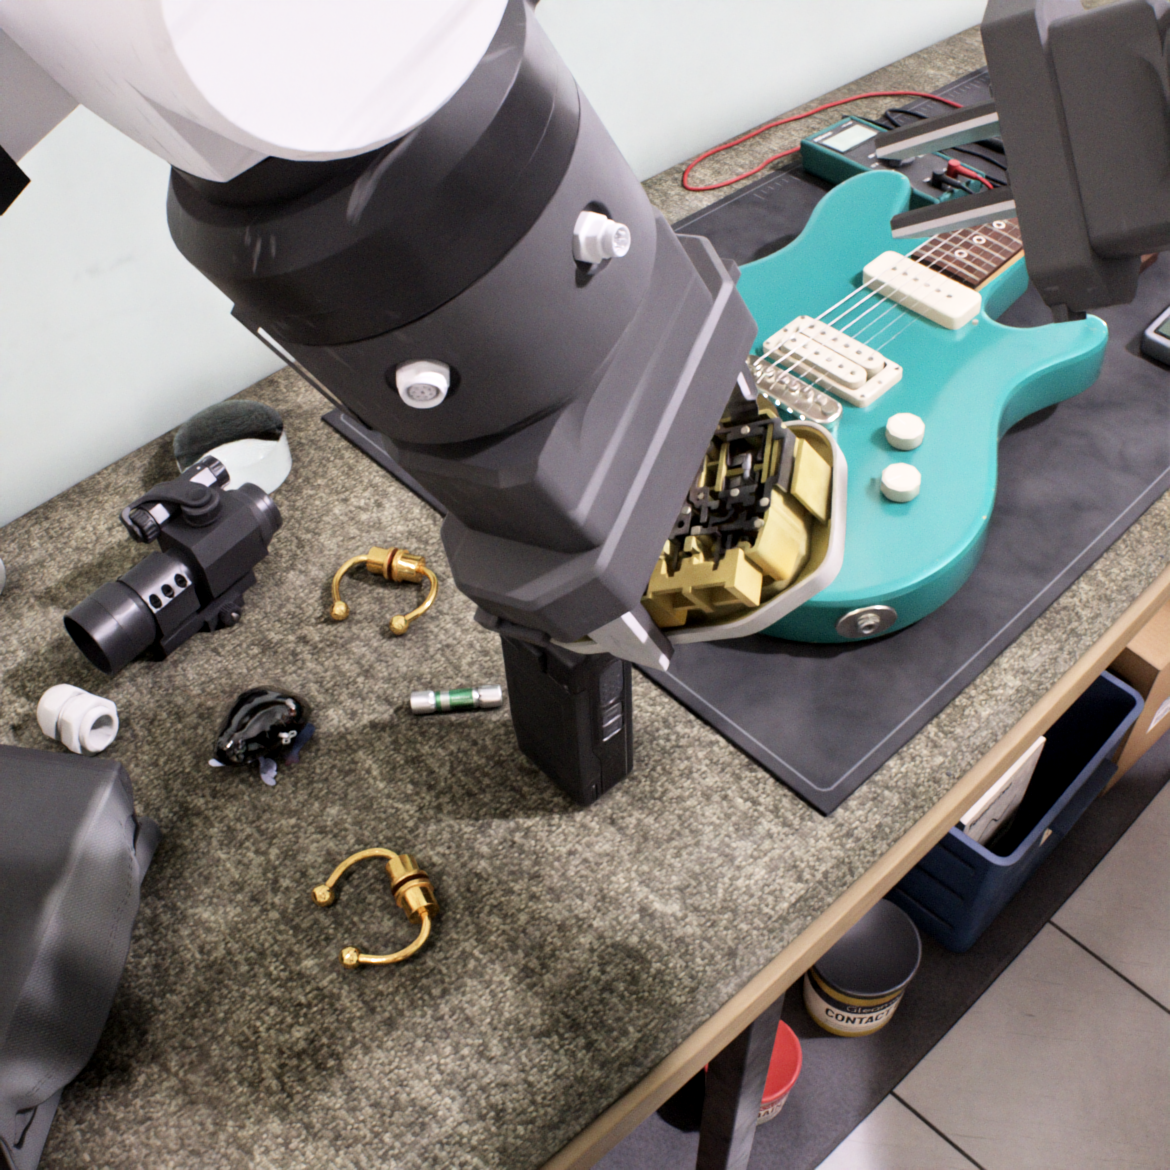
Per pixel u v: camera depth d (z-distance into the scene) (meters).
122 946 0.614
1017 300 1.018
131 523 0.774
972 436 0.811
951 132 0.454
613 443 0.322
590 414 0.310
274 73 0.176
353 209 0.229
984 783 0.728
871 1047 1.405
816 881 0.674
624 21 1.048
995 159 1.180
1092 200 0.413
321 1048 0.620
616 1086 0.602
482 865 0.690
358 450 0.927
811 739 0.733
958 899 1.385
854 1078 1.381
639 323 0.319
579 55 1.036
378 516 0.879
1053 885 1.531
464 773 0.732
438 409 0.277
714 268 0.351
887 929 1.369
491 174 0.235
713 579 0.370
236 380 0.980
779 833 0.695
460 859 0.693
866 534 0.769
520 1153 0.580
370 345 0.257
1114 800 1.609
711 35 1.130
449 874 0.687
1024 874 1.461
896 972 1.334
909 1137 1.334
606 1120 0.594
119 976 0.605
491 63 0.231
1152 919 1.493
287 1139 0.587
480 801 0.719
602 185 0.264
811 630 0.763
